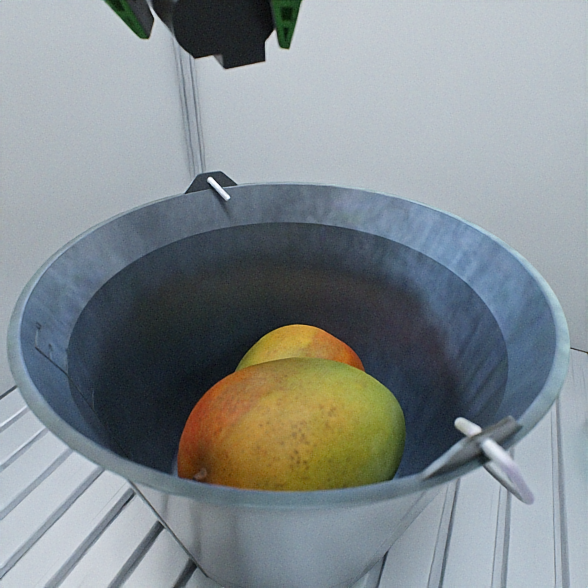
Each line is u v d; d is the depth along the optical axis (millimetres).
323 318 444
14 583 326
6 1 382
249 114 596
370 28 470
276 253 419
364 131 532
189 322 408
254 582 267
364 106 516
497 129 463
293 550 208
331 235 403
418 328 369
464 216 529
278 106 569
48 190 469
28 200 452
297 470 209
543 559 339
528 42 412
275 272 428
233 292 427
